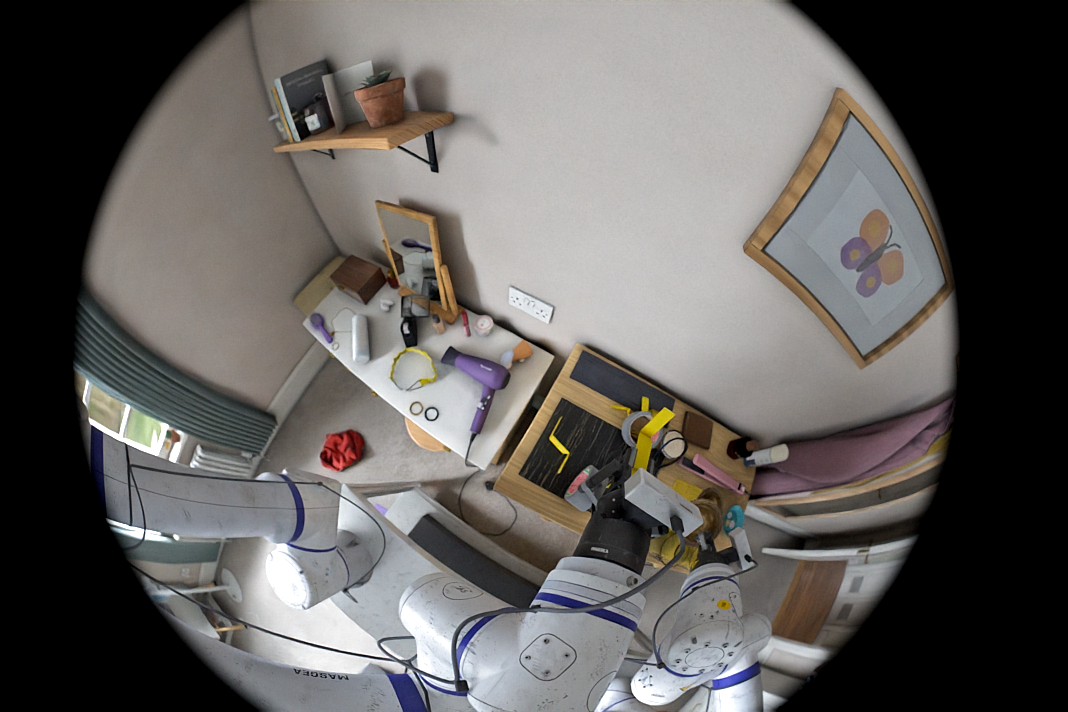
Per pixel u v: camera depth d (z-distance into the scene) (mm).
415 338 887
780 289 300
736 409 595
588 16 140
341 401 1510
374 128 339
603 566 162
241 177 547
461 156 457
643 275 479
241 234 700
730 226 294
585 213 441
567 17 151
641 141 278
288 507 315
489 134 387
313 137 380
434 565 555
